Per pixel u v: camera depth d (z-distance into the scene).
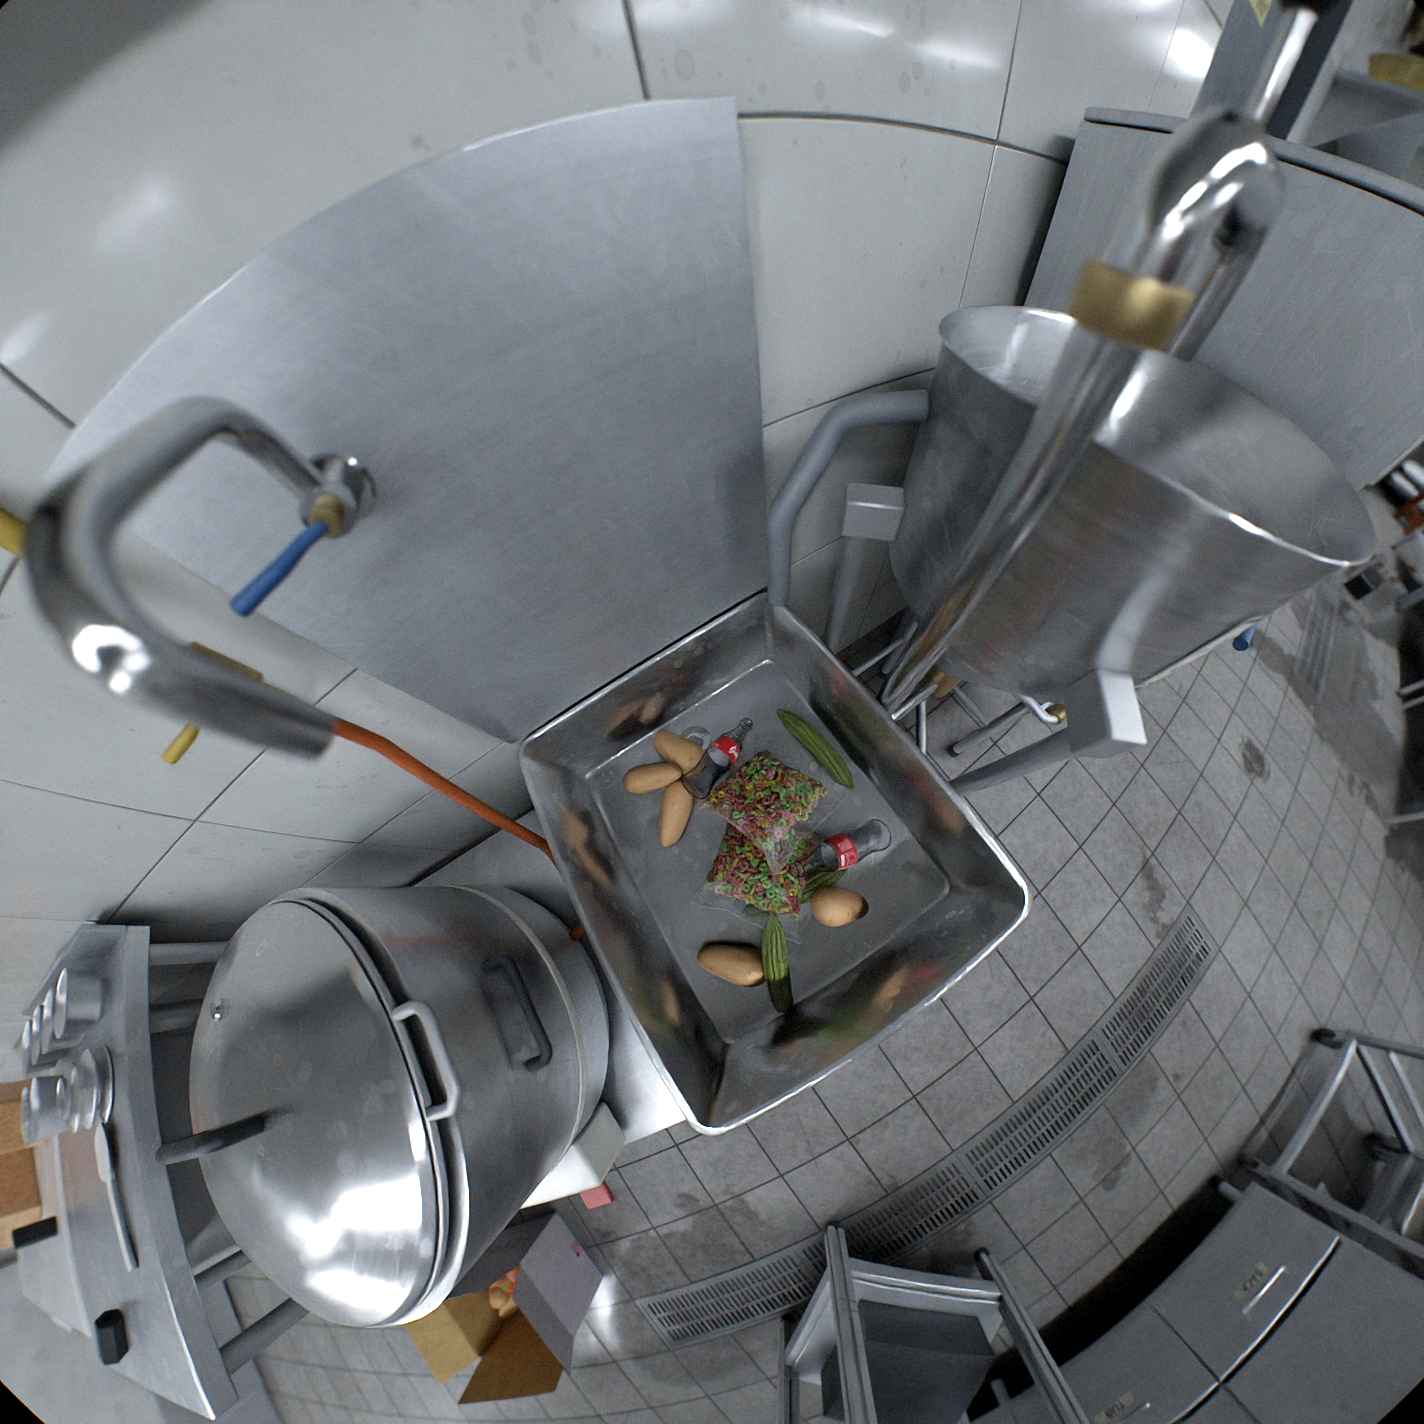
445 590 0.273
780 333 0.268
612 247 0.151
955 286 0.283
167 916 0.295
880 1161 0.569
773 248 0.203
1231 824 0.688
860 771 0.594
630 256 0.159
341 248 0.088
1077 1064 0.566
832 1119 0.639
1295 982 0.431
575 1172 0.317
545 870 0.632
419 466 0.194
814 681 0.570
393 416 0.163
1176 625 0.167
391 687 0.336
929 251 0.240
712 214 0.154
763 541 0.454
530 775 0.472
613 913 0.444
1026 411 0.159
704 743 0.657
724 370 0.253
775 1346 0.347
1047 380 0.293
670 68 0.087
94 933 0.180
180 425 0.062
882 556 0.729
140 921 0.261
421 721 0.396
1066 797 0.859
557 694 0.466
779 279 0.226
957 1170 0.552
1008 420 0.173
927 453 0.269
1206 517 0.112
